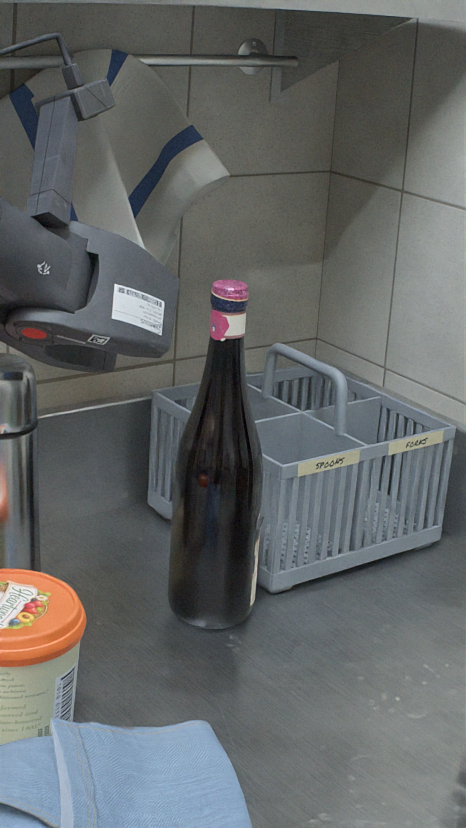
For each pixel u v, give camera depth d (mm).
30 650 823
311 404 1386
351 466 1143
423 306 1289
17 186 1085
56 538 1221
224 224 1312
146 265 883
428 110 1233
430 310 1282
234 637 1065
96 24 1142
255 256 1351
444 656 1054
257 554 1073
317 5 994
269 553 1125
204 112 1249
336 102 1347
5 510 970
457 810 848
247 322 1375
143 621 1080
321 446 1213
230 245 1326
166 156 1127
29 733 856
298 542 1134
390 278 1324
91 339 854
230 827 780
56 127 848
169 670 1007
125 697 964
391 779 882
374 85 1292
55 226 846
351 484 1148
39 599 880
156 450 1265
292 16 1257
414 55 1235
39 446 1216
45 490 1237
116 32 1158
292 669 1021
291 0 977
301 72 1261
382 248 1327
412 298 1301
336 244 1389
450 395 1277
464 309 1241
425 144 1246
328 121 1350
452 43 1188
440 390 1289
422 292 1287
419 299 1293
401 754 913
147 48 1184
